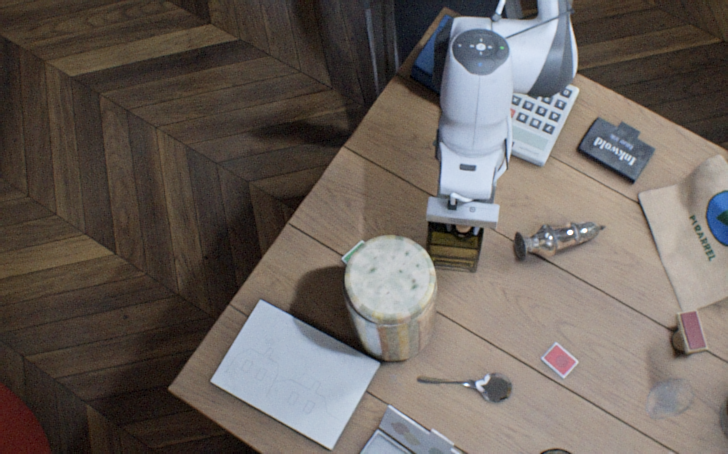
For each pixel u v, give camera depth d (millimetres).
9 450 1759
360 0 2571
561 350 1408
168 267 2308
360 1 2569
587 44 2478
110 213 2373
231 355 1433
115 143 2449
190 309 2264
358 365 1416
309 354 1427
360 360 1419
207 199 2372
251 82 2493
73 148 2451
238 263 2302
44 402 2197
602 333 1424
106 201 2387
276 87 2482
